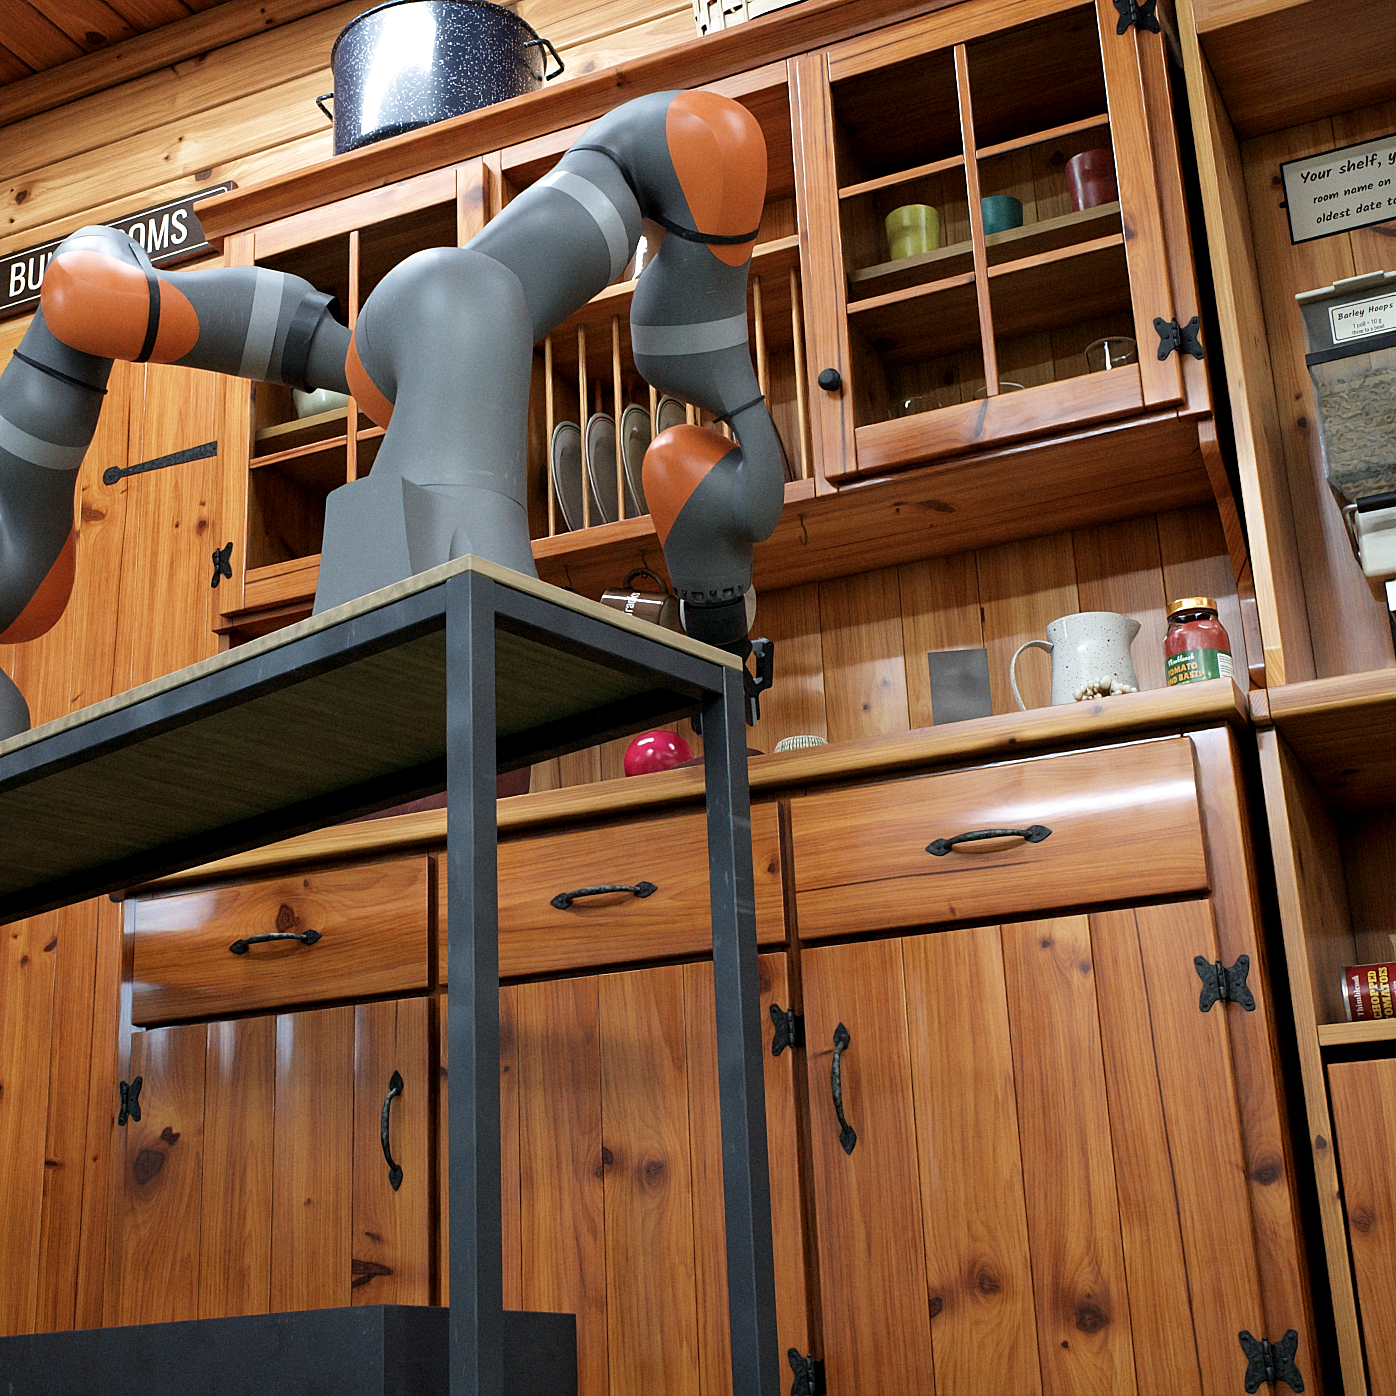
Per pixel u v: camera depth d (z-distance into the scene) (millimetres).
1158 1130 2261
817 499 2907
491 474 2134
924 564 3129
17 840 2644
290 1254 2712
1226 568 2917
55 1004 3649
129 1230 2838
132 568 3850
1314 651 2830
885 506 2950
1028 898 2398
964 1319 2300
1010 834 2404
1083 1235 2267
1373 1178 2216
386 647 1951
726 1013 1996
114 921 3640
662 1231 2488
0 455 2699
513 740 2279
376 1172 2688
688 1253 2466
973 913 2422
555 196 2316
